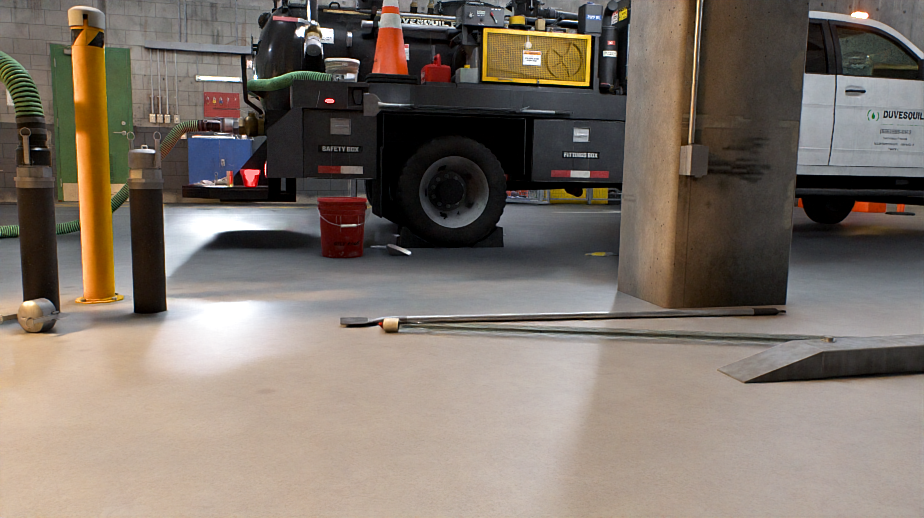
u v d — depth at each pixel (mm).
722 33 2726
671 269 2808
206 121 5420
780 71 2812
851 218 9227
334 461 1298
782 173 2874
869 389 1799
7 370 1824
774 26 2779
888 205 13208
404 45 5248
